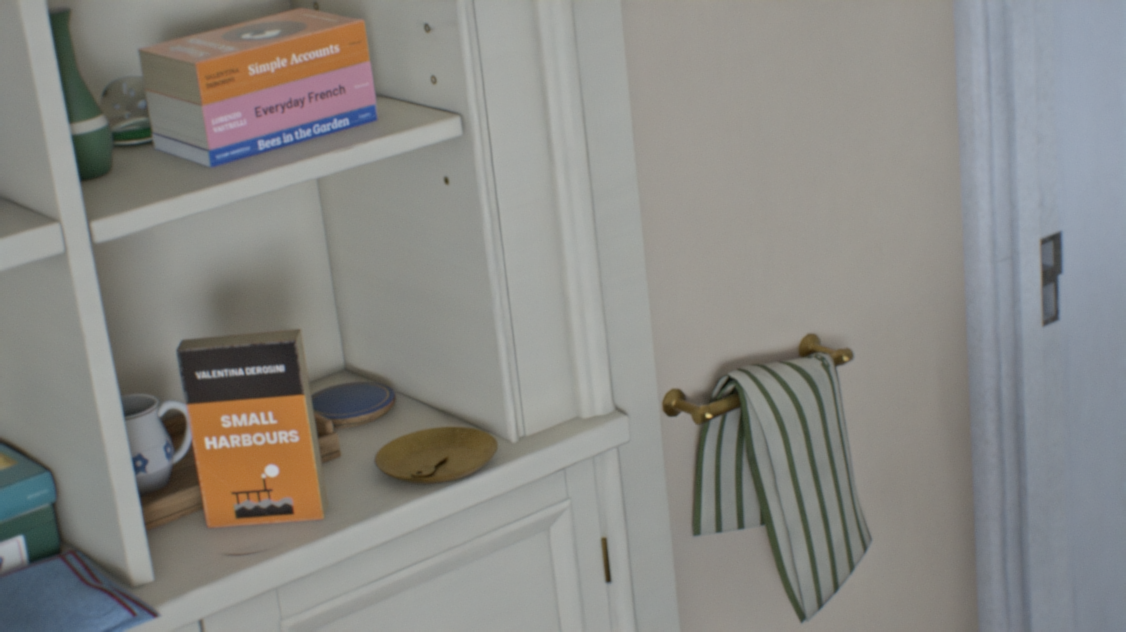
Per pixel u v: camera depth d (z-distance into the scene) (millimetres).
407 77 2052
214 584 1872
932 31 2344
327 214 2260
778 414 2197
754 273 2257
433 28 1990
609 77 2064
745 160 2214
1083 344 2595
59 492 1955
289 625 1949
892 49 2312
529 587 2132
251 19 2167
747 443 2213
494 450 2047
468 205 2031
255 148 1926
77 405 1854
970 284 2460
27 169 1788
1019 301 2456
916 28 2328
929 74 2356
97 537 1909
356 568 1986
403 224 2139
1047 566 2590
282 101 1933
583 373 2118
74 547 1965
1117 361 2643
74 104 1885
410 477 2003
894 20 2304
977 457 2534
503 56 1991
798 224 2281
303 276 2270
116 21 2077
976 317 2468
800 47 2228
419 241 2123
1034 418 2514
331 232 2264
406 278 2165
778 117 2230
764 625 2383
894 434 2448
